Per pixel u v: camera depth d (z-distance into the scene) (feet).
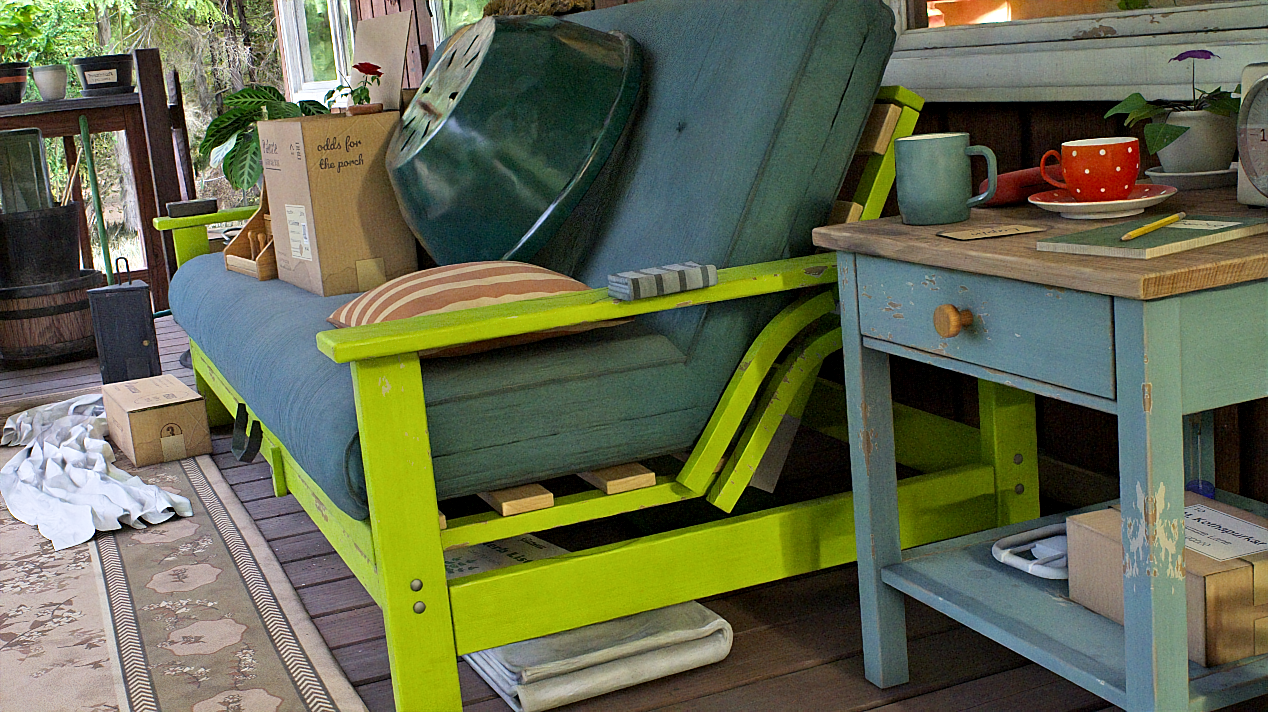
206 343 9.226
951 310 4.963
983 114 8.020
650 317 6.634
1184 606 4.449
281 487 7.932
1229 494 6.370
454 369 6.182
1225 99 5.712
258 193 72.428
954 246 4.983
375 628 7.211
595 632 6.553
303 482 7.420
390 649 5.950
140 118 17.761
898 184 5.601
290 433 6.588
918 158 5.491
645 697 6.156
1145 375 4.274
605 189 7.603
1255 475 6.609
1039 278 4.542
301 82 25.925
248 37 78.940
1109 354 4.401
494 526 6.156
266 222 10.078
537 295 6.191
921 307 5.291
